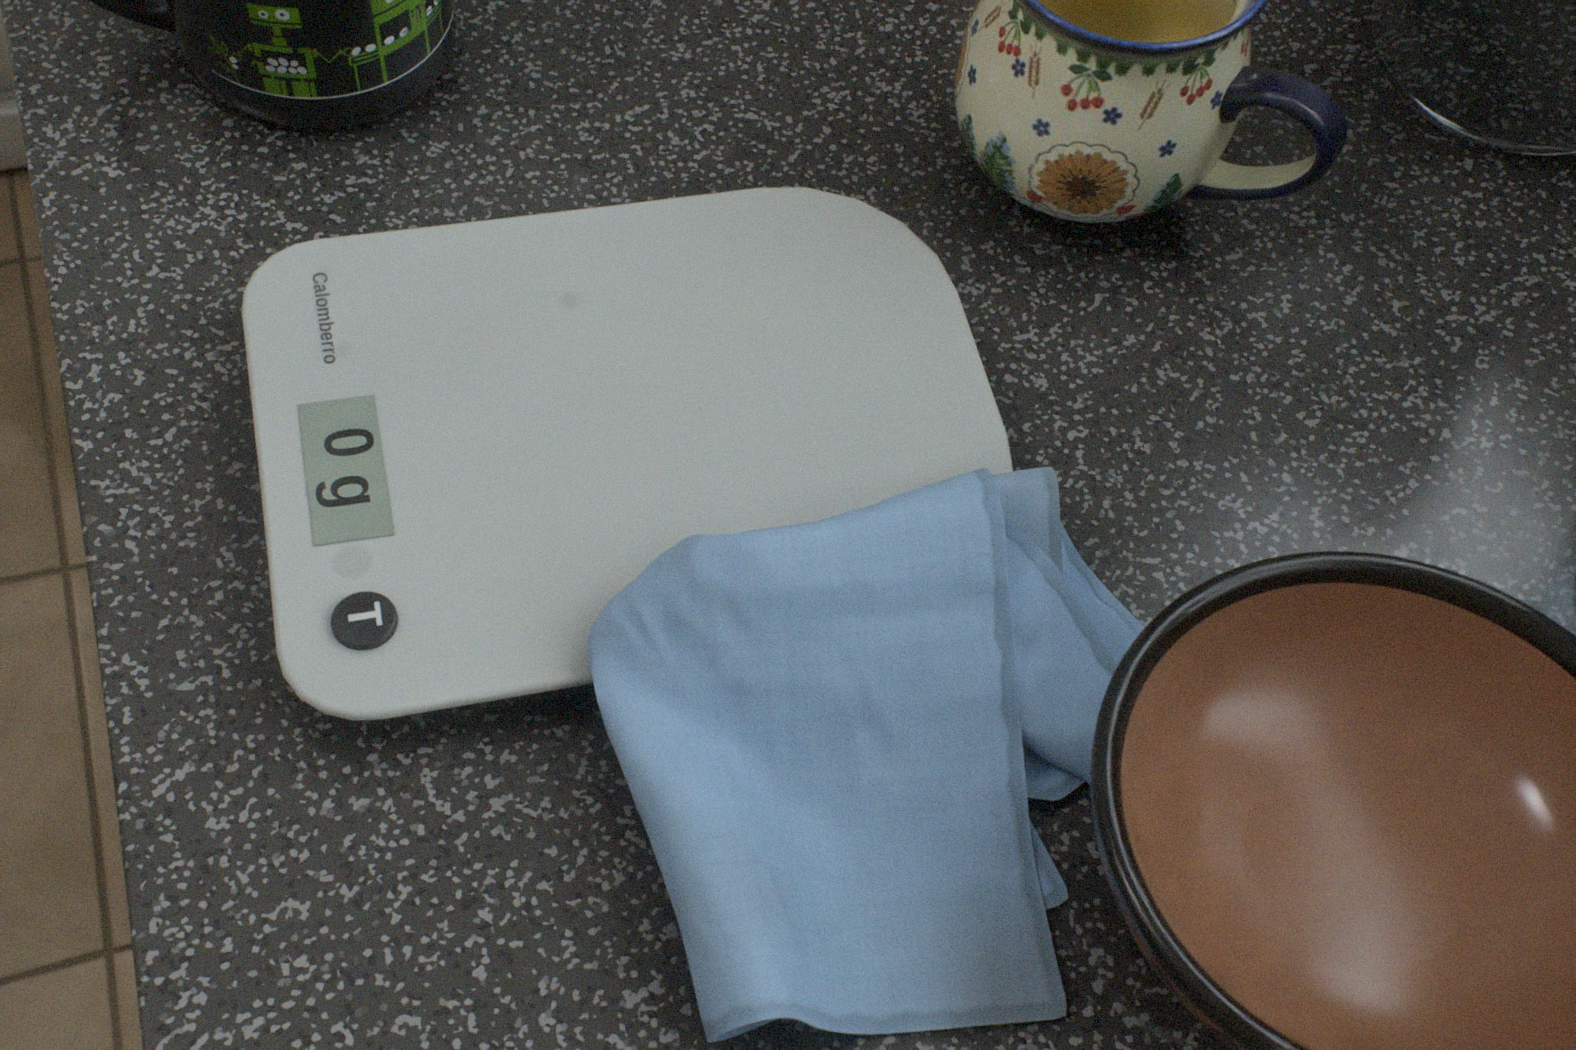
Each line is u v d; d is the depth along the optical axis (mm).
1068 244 644
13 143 1762
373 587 534
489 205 637
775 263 608
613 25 686
